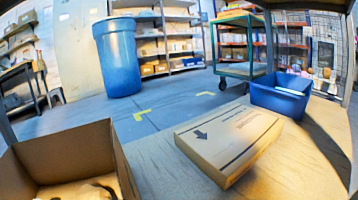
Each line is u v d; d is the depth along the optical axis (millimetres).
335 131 250
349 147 149
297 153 261
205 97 1351
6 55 1017
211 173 262
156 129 904
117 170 135
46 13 1399
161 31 2700
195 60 2816
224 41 3283
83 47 1664
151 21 2464
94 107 1427
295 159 246
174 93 1573
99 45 1400
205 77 2164
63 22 1372
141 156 371
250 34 920
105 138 278
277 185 202
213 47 1335
